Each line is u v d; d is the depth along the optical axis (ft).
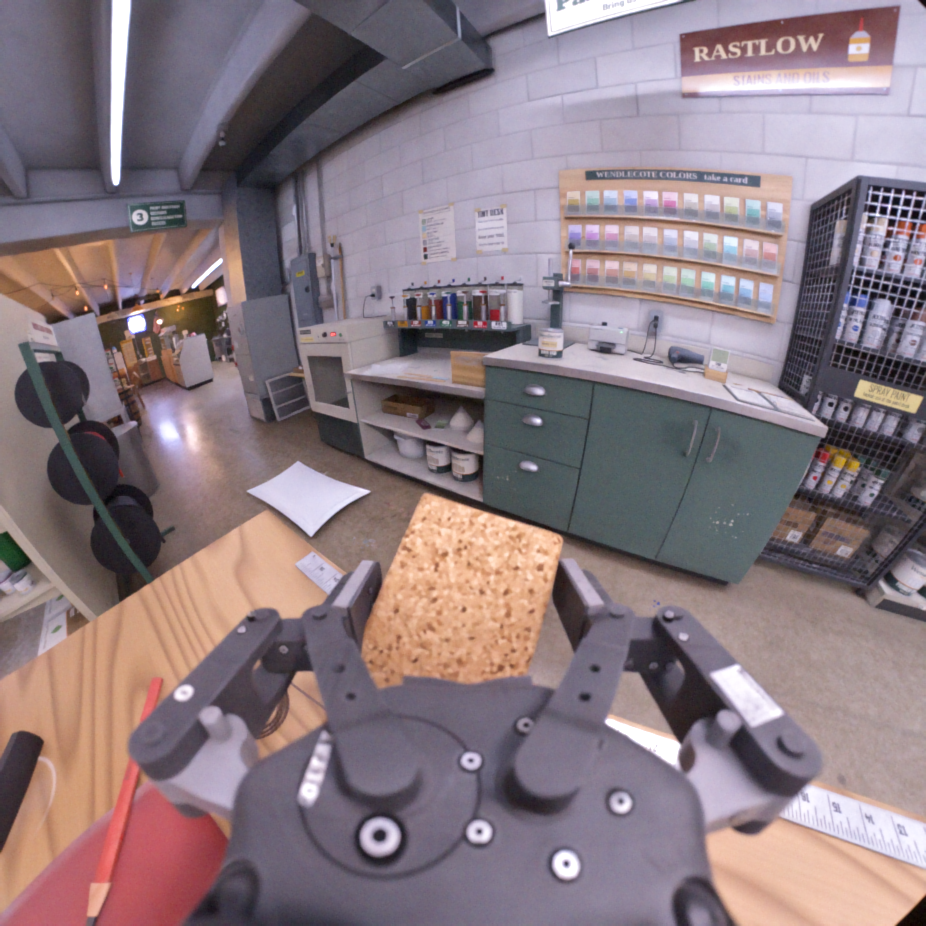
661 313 4.197
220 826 0.300
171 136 4.603
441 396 7.924
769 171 2.166
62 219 4.048
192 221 7.611
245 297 8.812
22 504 1.830
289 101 5.006
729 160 2.438
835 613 2.396
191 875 0.205
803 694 1.767
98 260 10.245
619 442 3.691
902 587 1.852
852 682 1.575
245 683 0.186
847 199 1.517
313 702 0.619
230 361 30.225
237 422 11.208
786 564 3.235
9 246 3.256
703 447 3.016
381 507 6.127
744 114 1.947
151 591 0.863
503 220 5.130
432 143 4.938
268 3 2.025
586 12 1.573
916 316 1.324
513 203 4.851
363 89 3.772
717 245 3.190
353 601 0.308
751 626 2.810
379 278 7.493
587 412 3.802
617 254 4.265
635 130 2.989
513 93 3.579
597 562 4.501
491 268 5.776
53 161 3.118
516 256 5.369
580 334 5.328
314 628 0.252
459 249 5.949
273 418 10.945
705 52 1.723
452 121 4.453
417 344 7.588
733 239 2.970
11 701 0.329
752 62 1.480
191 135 4.918
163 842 0.236
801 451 2.208
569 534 5.058
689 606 3.422
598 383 3.559
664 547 3.796
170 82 2.928
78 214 4.358
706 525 3.288
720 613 3.162
